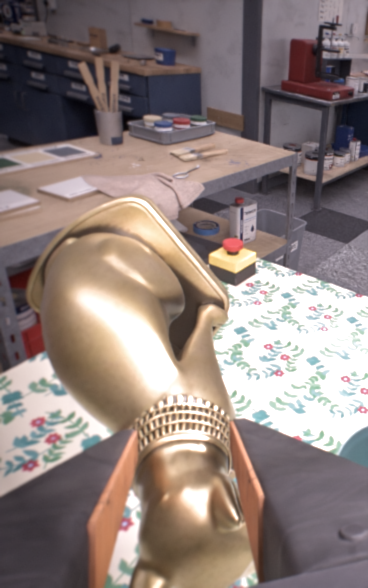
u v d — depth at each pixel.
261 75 3.611
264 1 3.388
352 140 4.356
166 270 0.228
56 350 0.179
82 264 0.201
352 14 4.538
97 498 0.095
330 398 0.741
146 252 0.226
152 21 3.677
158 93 3.435
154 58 3.724
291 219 2.098
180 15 3.634
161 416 0.163
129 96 3.424
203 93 3.816
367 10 4.776
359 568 0.059
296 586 0.055
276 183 4.261
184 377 0.179
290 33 3.771
